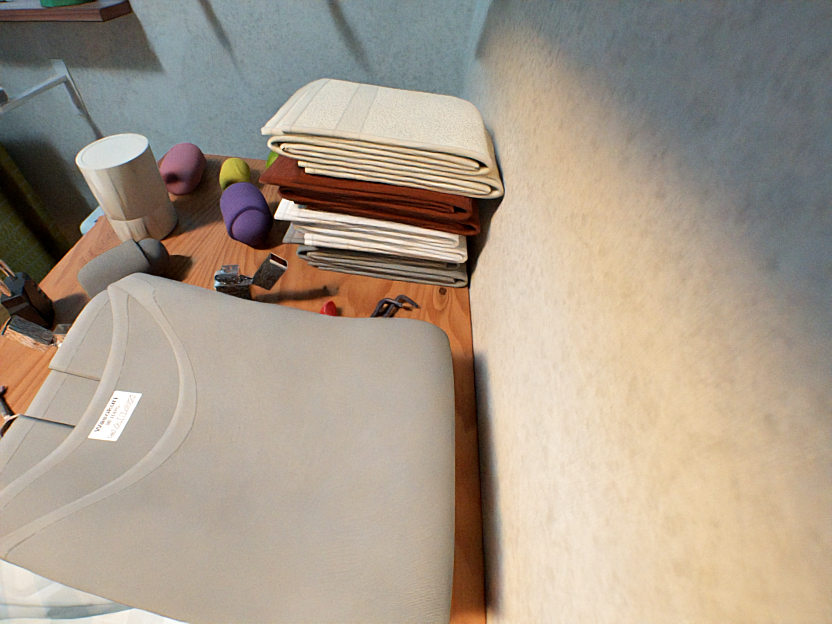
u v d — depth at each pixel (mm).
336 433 212
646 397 116
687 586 85
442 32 650
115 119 809
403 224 353
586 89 181
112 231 400
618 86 150
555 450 175
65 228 1111
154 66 712
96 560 141
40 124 814
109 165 313
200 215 439
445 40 661
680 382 102
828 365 61
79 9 546
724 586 75
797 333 68
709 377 91
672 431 102
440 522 176
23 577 160
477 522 259
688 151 107
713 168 96
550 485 174
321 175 321
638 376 122
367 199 325
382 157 298
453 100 361
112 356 227
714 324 92
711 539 82
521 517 200
